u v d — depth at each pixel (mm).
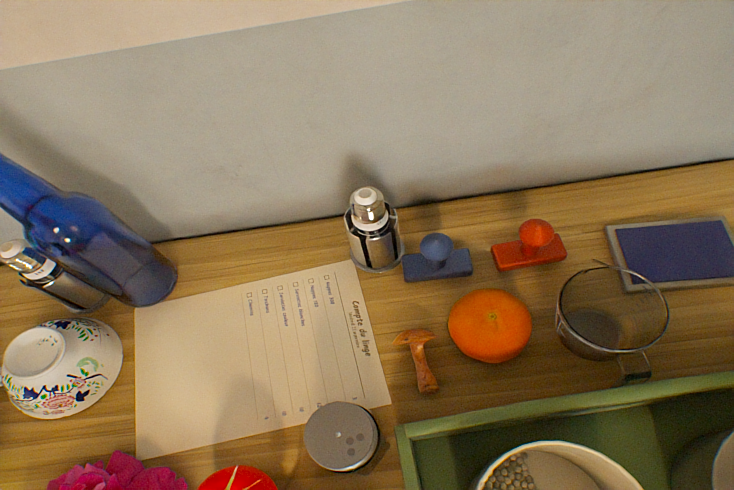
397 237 438
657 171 491
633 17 323
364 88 356
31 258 412
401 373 424
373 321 449
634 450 369
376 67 339
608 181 491
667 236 443
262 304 469
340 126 390
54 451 426
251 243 505
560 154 458
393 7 297
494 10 307
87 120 356
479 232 480
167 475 395
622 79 375
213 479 339
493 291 401
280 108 365
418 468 380
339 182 461
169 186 439
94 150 386
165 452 414
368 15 301
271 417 418
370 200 386
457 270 445
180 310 476
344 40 316
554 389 403
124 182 427
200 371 444
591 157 468
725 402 377
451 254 453
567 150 453
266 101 357
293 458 401
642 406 382
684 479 335
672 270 428
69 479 396
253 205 482
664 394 328
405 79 352
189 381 441
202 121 369
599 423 380
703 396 381
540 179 494
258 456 405
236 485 333
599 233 465
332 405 340
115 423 432
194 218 492
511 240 472
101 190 434
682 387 328
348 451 325
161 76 326
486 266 462
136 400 438
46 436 433
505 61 346
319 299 465
